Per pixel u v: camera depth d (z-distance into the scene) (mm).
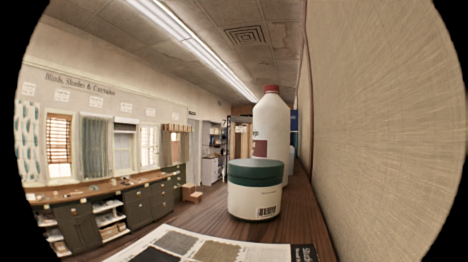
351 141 162
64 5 658
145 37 2038
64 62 1214
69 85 1268
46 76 860
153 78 3217
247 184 222
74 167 1331
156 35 2040
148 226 2239
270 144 382
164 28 1783
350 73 158
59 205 804
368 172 111
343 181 176
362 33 108
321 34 275
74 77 1331
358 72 135
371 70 106
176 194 3618
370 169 108
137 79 2776
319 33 292
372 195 96
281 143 384
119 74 2332
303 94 803
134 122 2452
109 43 1931
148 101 2865
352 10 113
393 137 77
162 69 3387
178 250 133
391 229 56
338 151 212
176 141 3820
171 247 136
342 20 149
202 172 5269
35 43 539
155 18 1538
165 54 2707
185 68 3456
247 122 1325
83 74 1456
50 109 988
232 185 236
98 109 1803
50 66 882
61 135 1187
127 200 1915
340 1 136
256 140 402
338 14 157
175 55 2789
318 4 243
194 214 235
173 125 3343
